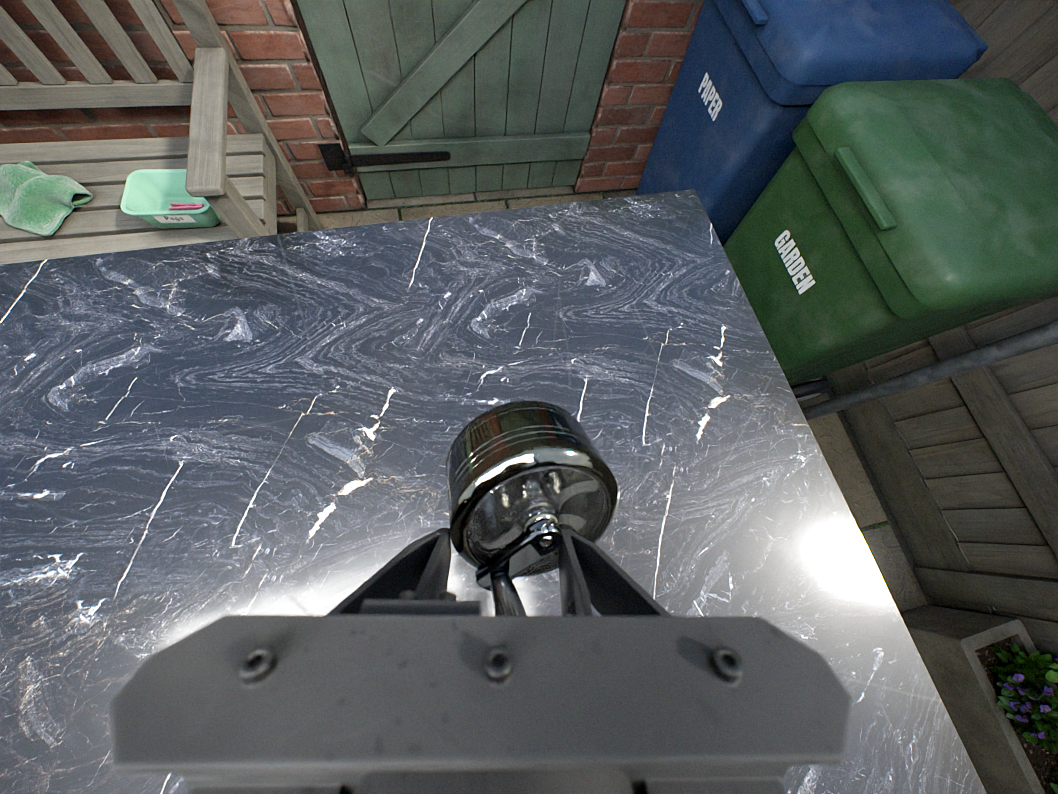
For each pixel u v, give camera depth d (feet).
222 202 2.699
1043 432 3.228
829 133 2.347
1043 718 3.298
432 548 0.428
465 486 0.406
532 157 4.764
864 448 4.702
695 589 1.365
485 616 0.226
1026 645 3.410
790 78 2.568
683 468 1.508
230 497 1.285
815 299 2.732
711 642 0.218
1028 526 3.423
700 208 1.983
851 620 1.394
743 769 0.240
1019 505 3.470
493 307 1.644
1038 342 2.429
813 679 0.203
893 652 1.375
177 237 3.050
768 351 1.740
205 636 0.209
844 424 4.862
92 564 1.179
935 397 3.935
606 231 1.858
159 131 3.680
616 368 1.619
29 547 1.174
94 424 1.309
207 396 1.383
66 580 1.159
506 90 4.021
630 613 0.379
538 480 0.427
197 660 0.198
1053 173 2.205
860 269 2.382
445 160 4.530
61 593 1.147
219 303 1.504
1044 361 3.164
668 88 4.380
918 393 4.067
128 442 1.303
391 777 0.213
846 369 4.755
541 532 0.411
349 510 1.315
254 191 3.277
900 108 2.236
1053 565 3.312
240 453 1.334
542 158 4.809
